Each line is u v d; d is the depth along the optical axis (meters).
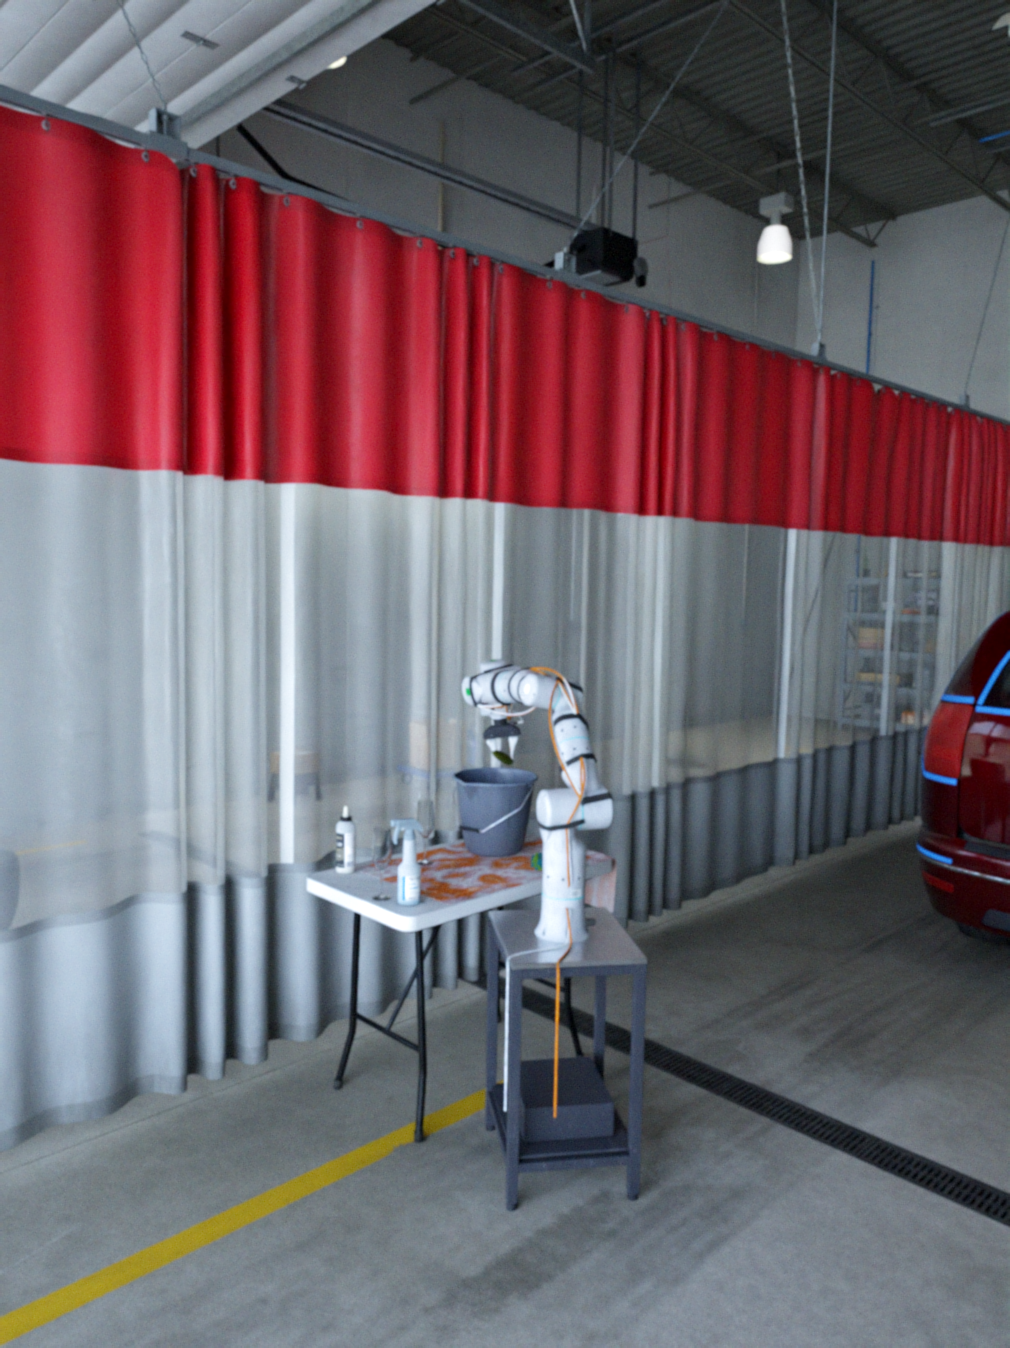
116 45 4.451
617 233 7.005
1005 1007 4.095
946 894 4.167
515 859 3.494
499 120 8.903
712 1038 3.773
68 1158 2.933
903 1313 2.368
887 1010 4.047
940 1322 2.341
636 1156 2.765
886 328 11.809
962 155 10.024
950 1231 2.671
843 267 12.149
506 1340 2.263
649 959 4.546
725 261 11.460
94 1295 2.381
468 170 8.701
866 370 11.967
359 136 5.572
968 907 4.091
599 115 9.278
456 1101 3.289
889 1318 2.351
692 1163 2.962
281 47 4.437
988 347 11.004
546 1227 2.659
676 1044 3.719
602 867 3.480
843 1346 2.262
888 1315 2.361
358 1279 2.451
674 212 10.739
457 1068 3.509
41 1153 2.956
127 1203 2.730
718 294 11.417
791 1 7.372
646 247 10.460
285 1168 2.903
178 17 4.218
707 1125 3.170
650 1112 3.242
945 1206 2.778
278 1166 2.912
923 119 8.362
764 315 12.110
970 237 11.077
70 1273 2.454
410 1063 3.540
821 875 5.895
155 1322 2.299
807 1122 3.200
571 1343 2.257
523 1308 2.363
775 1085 3.429
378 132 8.020
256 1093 3.318
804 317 12.550
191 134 5.344
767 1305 2.386
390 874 3.294
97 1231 2.612
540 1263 2.519
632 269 7.148
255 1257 2.523
